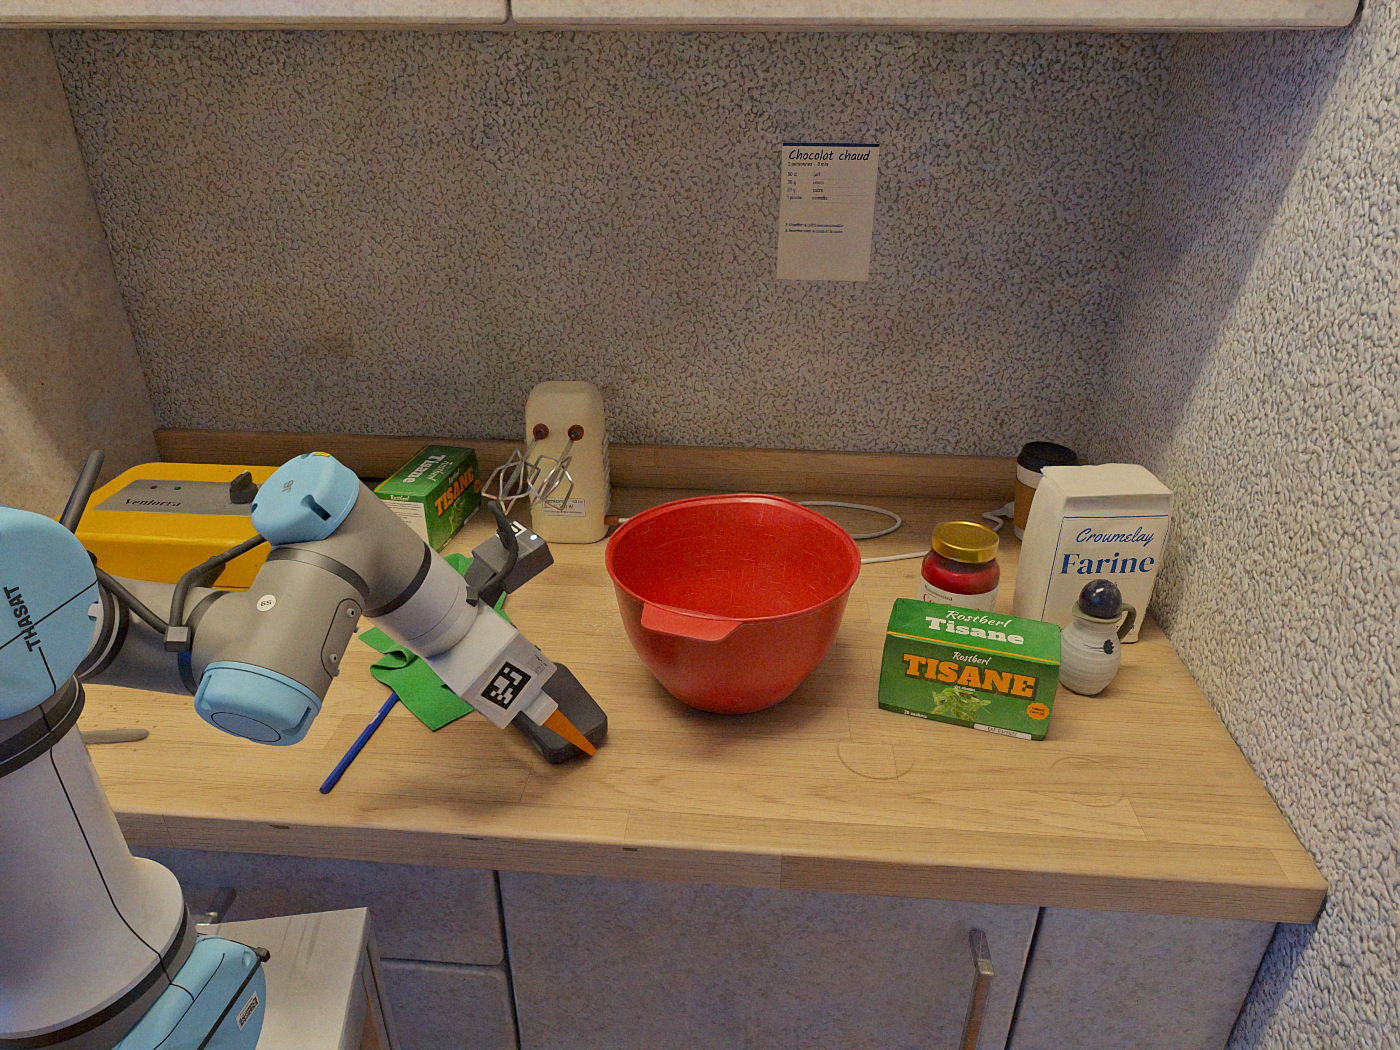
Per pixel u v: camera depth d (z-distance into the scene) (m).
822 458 1.158
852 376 1.126
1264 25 0.649
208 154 1.066
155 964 0.407
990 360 1.103
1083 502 0.819
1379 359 0.609
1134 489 0.817
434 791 0.710
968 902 0.708
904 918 0.721
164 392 1.209
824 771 0.731
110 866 0.394
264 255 1.115
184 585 0.522
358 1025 0.651
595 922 0.752
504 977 0.797
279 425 1.217
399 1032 0.839
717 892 0.725
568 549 1.050
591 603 0.949
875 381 1.126
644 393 1.157
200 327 1.164
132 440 1.181
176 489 0.938
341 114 1.035
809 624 0.715
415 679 0.825
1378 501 0.604
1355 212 0.640
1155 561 0.842
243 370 1.186
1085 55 0.951
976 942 0.709
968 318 1.083
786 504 0.867
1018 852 0.659
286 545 0.539
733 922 0.739
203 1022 0.429
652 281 1.092
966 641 0.755
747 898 0.725
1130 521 0.824
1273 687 0.718
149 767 0.732
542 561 0.671
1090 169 1.000
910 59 0.966
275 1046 0.596
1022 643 0.753
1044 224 1.029
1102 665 0.794
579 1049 0.829
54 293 1.042
